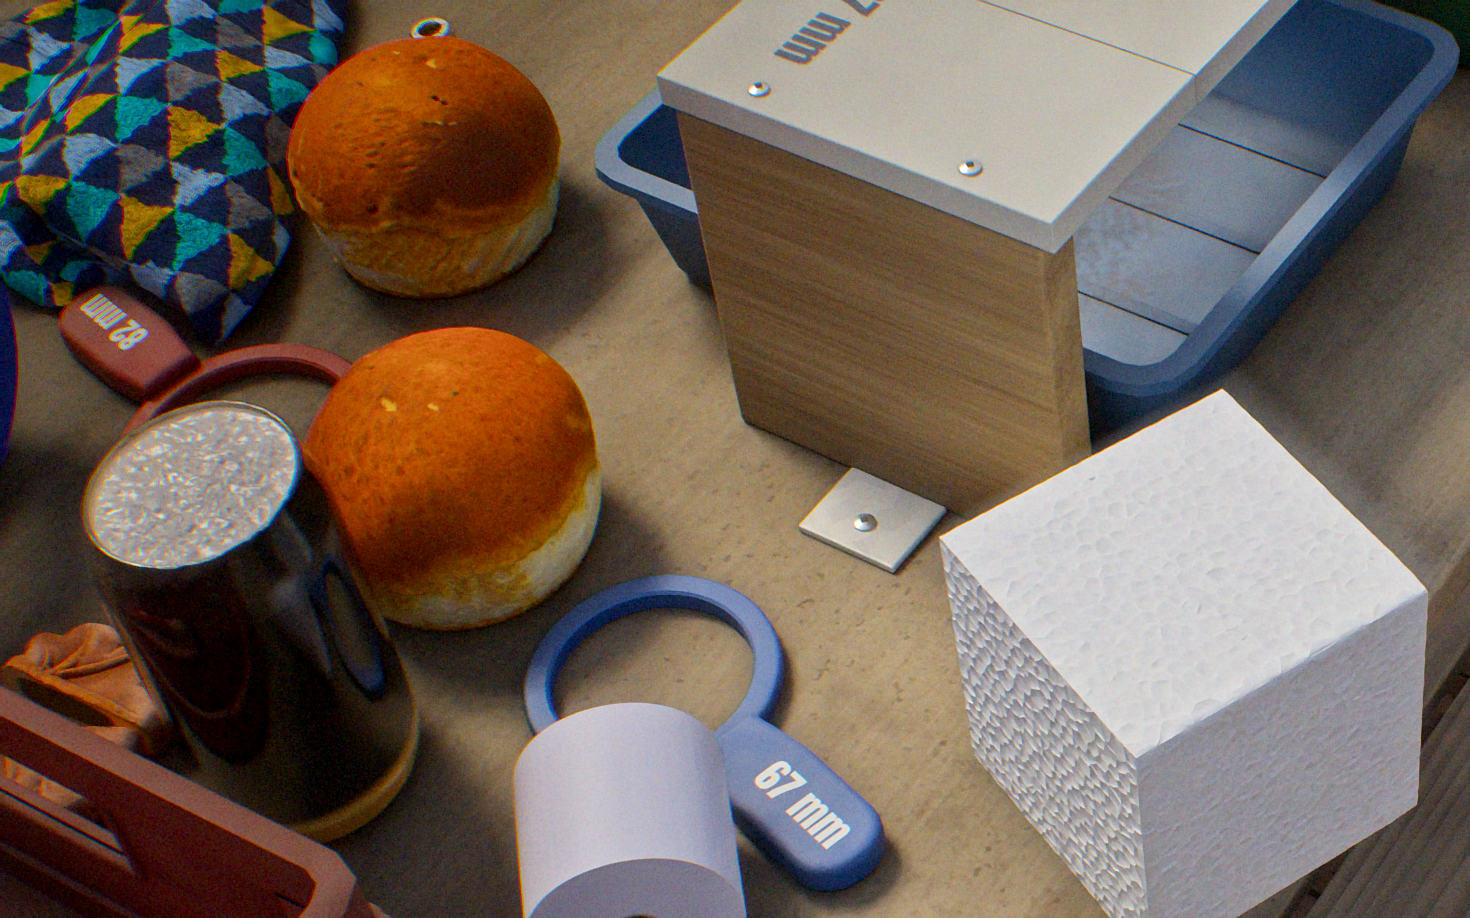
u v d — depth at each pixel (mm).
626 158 933
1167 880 755
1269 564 749
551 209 975
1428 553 887
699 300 964
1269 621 735
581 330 954
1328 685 742
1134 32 822
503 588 847
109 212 937
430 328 955
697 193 842
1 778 744
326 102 931
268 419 744
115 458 734
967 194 774
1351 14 979
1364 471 910
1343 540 754
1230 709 718
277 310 963
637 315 959
